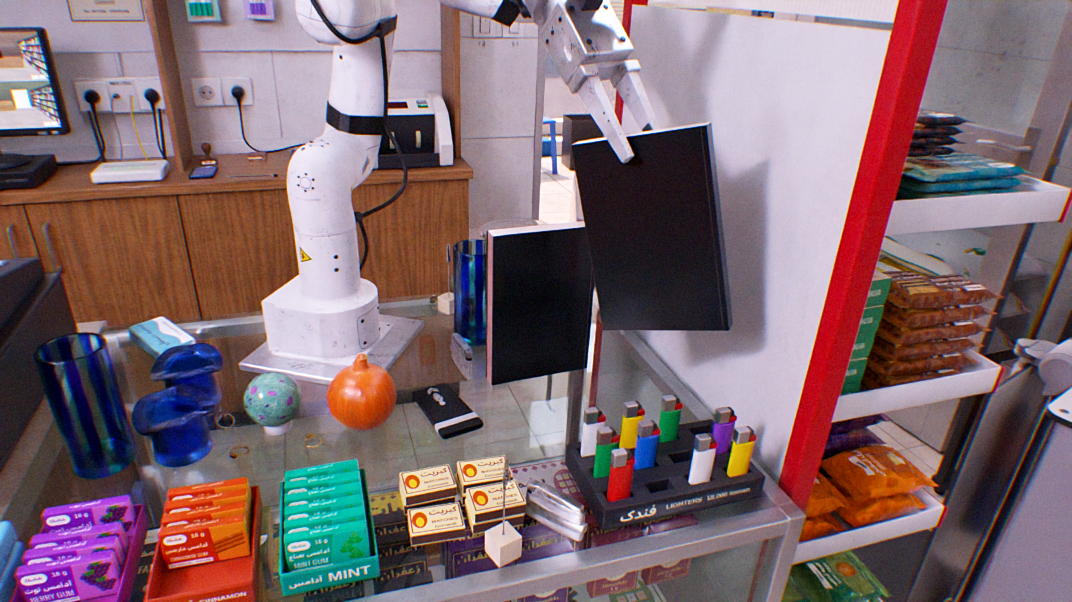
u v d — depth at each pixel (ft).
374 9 2.552
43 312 2.775
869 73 1.884
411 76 7.259
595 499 2.196
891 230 2.106
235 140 6.985
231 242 6.366
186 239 6.292
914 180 2.262
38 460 2.430
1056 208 2.298
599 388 4.116
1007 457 4.045
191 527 1.919
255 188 6.171
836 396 2.249
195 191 6.026
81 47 6.209
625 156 2.147
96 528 1.900
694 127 2.072
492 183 8.070
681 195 2.172
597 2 2.202
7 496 2.208
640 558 2.126
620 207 2.288
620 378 3.795
